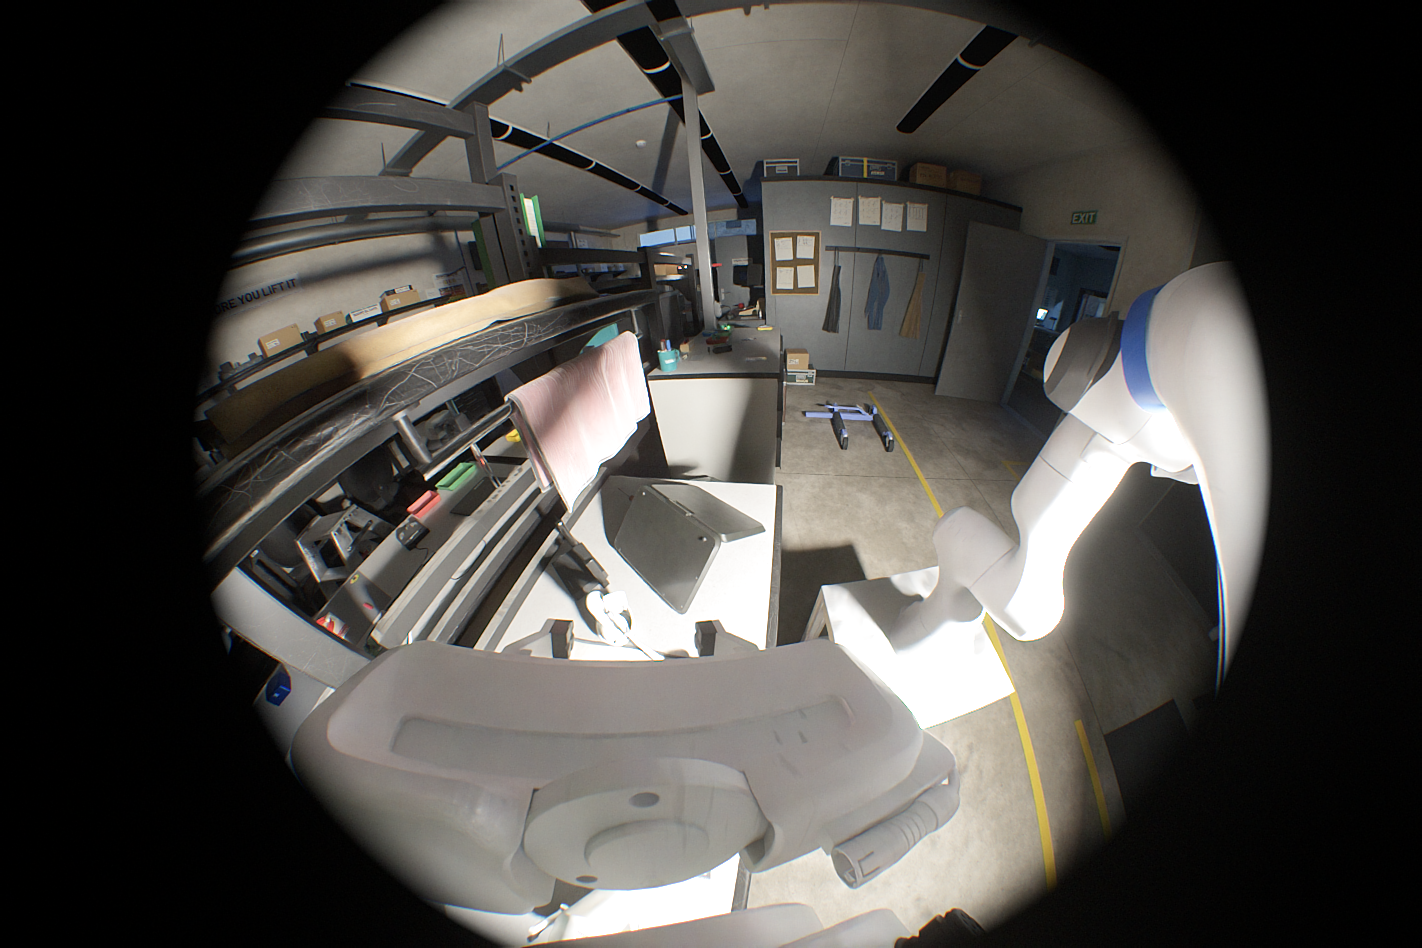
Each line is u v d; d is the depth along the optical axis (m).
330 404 0.083
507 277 0.490
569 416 0.332
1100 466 0.185
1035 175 1.431
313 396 0.099
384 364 0.158
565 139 1.524
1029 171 1.479
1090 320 0.143
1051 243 1.635
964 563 0.353
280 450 0.054
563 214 3.399
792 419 2.674
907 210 2.210
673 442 1.435
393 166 0.720
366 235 1.060
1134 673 0.481
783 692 0.084
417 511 0.730
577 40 0.501
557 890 0.116
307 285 0.882
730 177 3.025
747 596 0.511
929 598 0.456
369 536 0.911
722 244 4.149
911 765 0.053
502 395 3.032
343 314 1.294
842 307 3.024
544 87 0.849
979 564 0.330
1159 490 0.840
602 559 0.595
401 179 0.180
